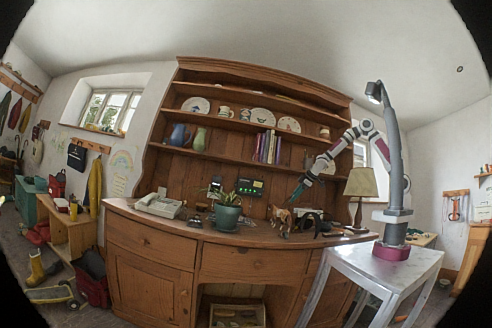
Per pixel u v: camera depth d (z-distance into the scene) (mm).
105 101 1428
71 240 500
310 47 906
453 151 583
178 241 527
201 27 868
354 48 751
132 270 460
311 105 1254
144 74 1240
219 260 527
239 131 1115
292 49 977
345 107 1139
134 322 342
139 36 886
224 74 1120
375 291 175
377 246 333
